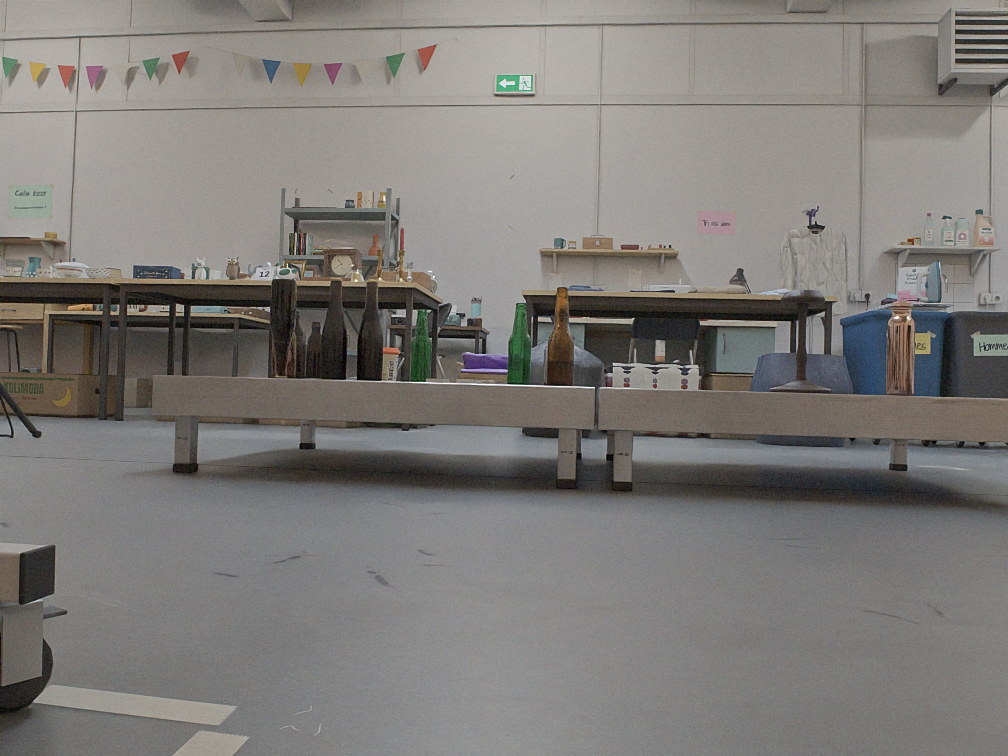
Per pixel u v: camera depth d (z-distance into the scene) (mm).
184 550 1072
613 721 551
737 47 7005
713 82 7021
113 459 2281
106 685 585
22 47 7681
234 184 7441
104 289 4524
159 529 1219
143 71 7550
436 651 690
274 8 7172
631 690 610
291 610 802
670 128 7053
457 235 7226
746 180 6981
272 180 7405
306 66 7348
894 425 1797
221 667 633
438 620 784
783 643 738
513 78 7141
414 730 527
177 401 1965
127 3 7572
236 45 7462
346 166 7338
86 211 7585
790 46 6960
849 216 6889
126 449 2630
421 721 542
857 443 4375
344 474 2081
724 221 6993
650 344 7041
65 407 4682
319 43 7382
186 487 1722
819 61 6934
